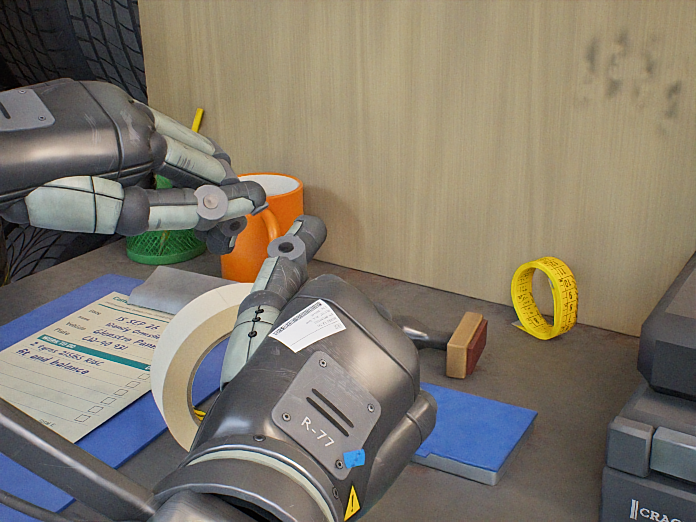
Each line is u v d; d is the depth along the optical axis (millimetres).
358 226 819
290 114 822
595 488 514
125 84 1166
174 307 746
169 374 500
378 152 779
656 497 446
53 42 1196
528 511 496
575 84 655
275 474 257
